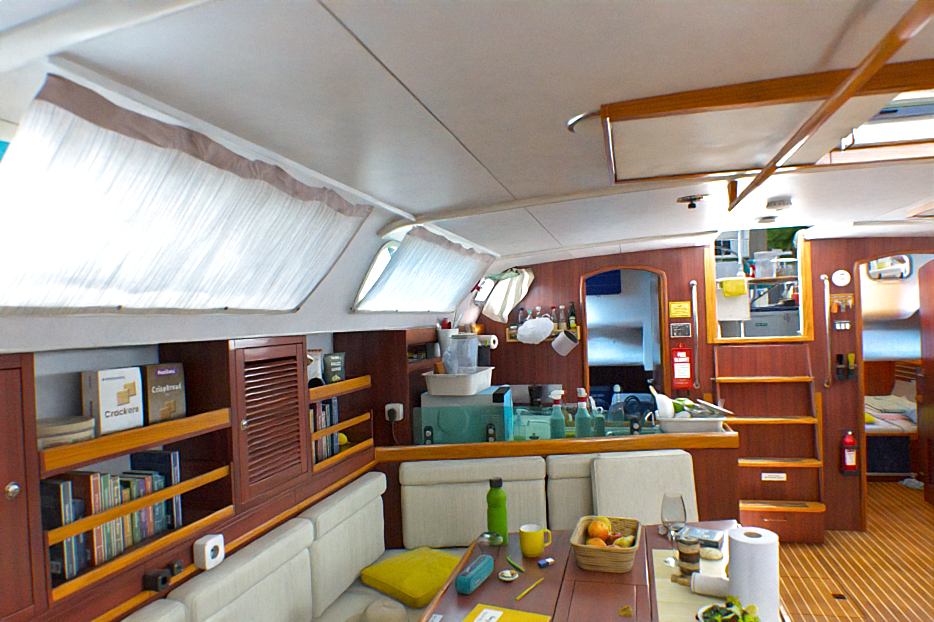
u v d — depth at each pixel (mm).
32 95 921
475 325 4308
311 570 2196
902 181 2250
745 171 1798
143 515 1649
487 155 1584
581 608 1678
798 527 3852
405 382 3042
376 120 1245
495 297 4608
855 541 3833
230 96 1045
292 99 1091
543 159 1673
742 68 1127
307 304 2138
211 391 1912
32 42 758
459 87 1119
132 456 1770
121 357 1820
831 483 4047
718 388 4130
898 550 3648
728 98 1208
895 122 1667
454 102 1191
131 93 967
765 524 3905
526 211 2429
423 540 2851
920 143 1682
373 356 3086
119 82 939
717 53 1053
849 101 1221
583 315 4465
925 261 4566
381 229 2336
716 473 2965
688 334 4264
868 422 5258
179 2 715
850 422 4013
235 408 1914
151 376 1756
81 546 1452
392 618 2057
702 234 3509
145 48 849
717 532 2150
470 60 1008
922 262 4572
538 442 2959
